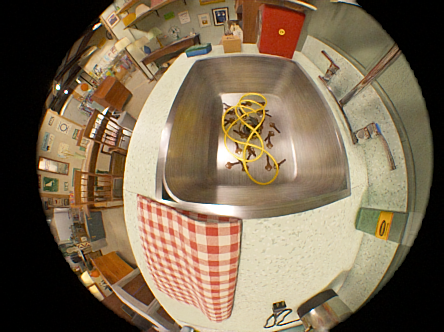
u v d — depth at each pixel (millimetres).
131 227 102
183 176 174
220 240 84
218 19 696
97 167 1186
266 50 192
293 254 87
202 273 65
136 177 127
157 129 147
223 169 288
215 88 322
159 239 93
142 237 94
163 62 1462
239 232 95
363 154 113
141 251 88
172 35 834
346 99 110
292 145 294
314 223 97
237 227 95
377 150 74
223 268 71
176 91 170
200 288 55
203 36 1064
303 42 194
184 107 175
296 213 103
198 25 772
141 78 1974
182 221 95
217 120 329
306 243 89
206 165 292
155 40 779
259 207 109
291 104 276
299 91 218
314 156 197
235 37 172
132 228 102
